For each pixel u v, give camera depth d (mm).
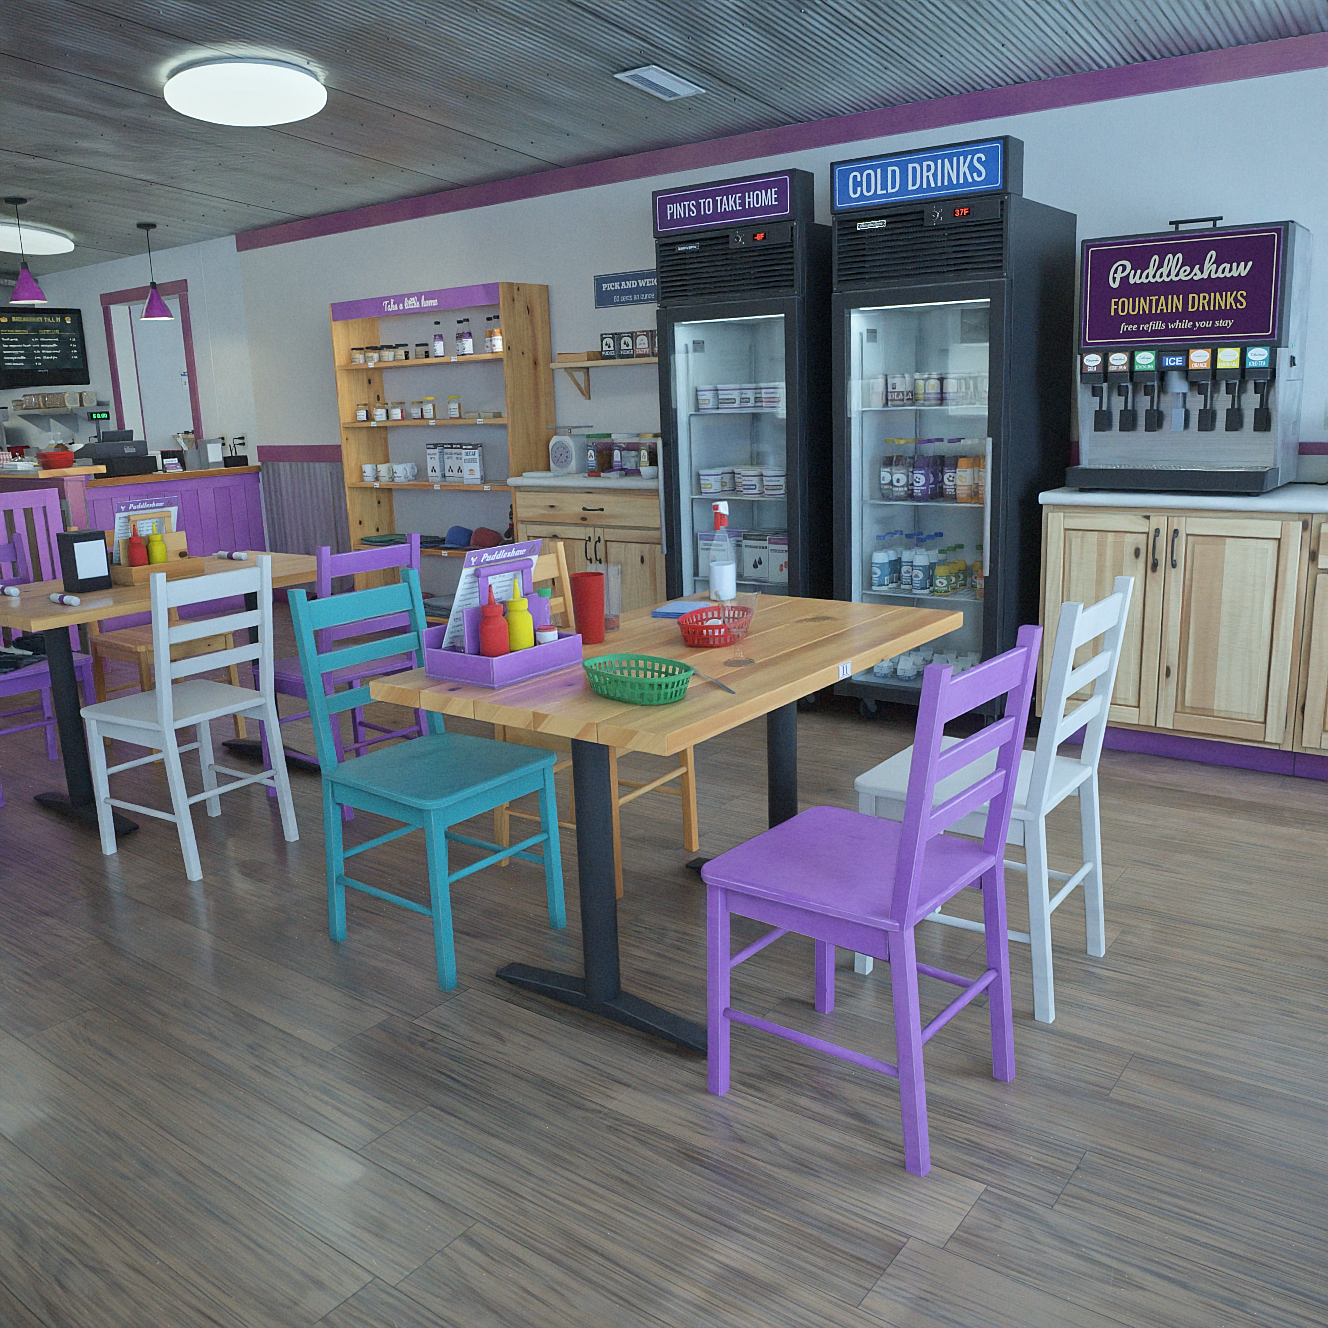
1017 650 1975
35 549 6043
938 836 2213
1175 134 4106
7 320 8319
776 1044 2358
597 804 2357
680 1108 2157
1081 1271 1711
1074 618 2195
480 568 2309
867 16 3827
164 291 8026
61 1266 1788
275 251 7245
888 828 2263
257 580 3365
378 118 5037
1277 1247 1736
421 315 6535
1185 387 3780
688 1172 1976
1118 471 3854
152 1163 2039
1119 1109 2096
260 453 7721
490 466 6445
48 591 3767
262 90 4386
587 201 5724
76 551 3680
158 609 3104
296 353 7316
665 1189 1935
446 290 5925
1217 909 2870
